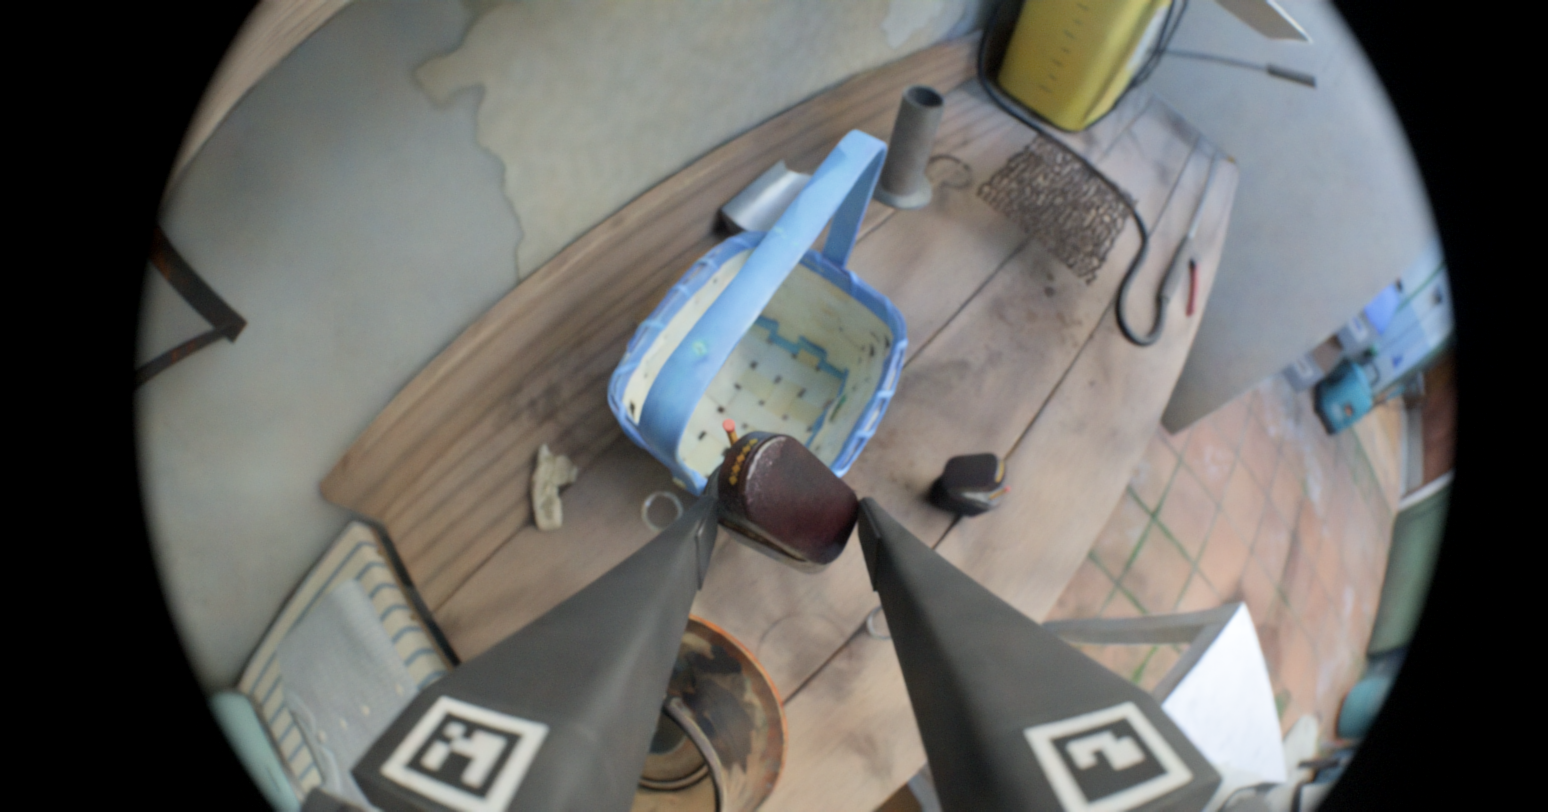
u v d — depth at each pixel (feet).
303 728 0.796
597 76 0.991
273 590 0.966
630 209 1.329
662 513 1.311
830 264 1.191
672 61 1.119
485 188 0.986
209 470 0.603
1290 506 4.371
